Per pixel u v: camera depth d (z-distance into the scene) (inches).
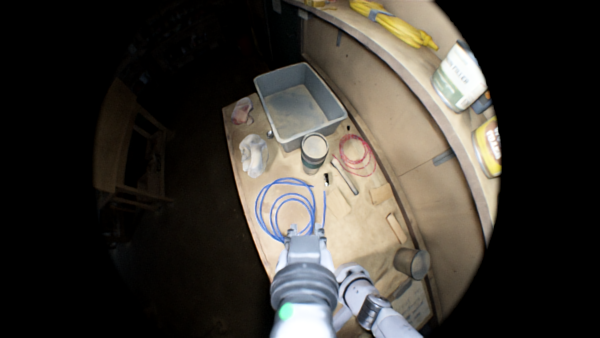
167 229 48.42
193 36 87.47
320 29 21.02
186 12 62.28
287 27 32.84
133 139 69.93
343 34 16.90
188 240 47.39
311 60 29.86
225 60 90.58
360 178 20.95
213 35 90.39
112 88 21.70
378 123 19.74
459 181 8.80
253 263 45.42
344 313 11.64
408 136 14.83
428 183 13.47
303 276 3.75
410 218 17.22
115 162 24.05
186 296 38.06
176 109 74.74
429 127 11.21
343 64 21.05
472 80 2.48
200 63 94.40
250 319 36.95
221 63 89.41
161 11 49.50
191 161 60.16
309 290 3.43
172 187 55.67
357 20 7.54
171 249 45.27
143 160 62.13
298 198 20.23
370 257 16.86
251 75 79.76
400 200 18.43
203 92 77.72
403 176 18.03
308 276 3.75
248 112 23.62
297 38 29.81
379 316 6.69
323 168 21.65
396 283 14.89
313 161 15.09
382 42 6.12
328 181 19.88
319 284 3.49
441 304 10.59
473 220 7.14
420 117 11.97
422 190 14.77
